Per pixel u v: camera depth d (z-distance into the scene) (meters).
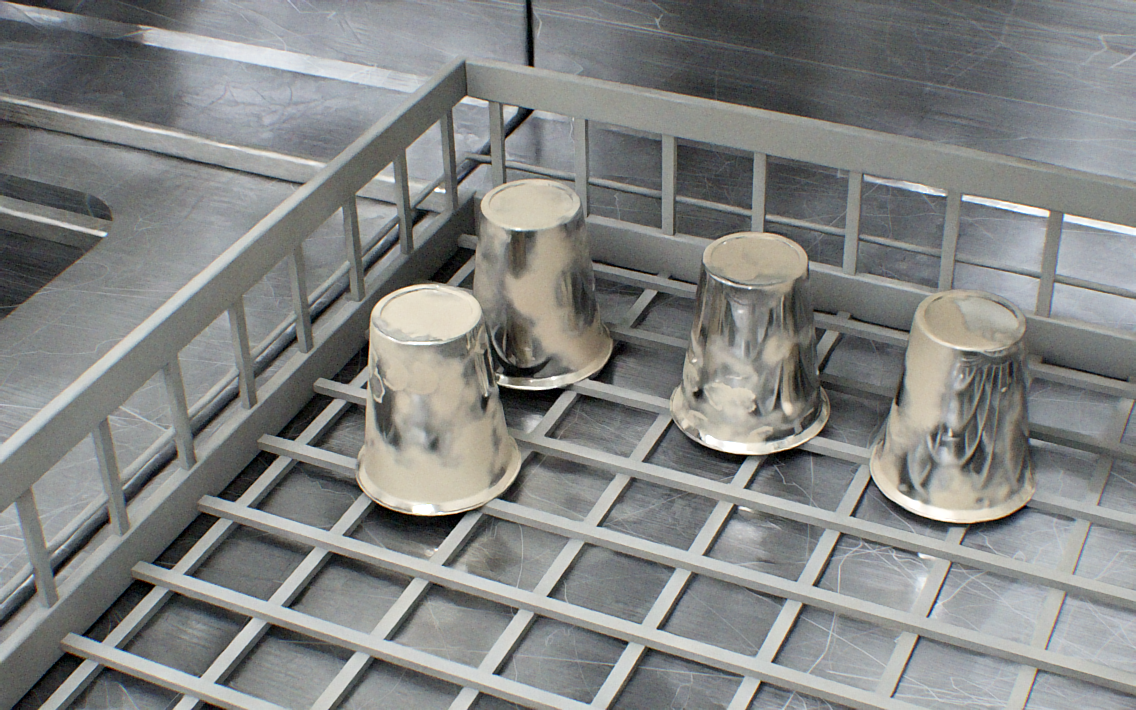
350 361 0.848
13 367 0.850
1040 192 0.789
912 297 0.846
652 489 0.765
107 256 0.931
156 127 1.014
